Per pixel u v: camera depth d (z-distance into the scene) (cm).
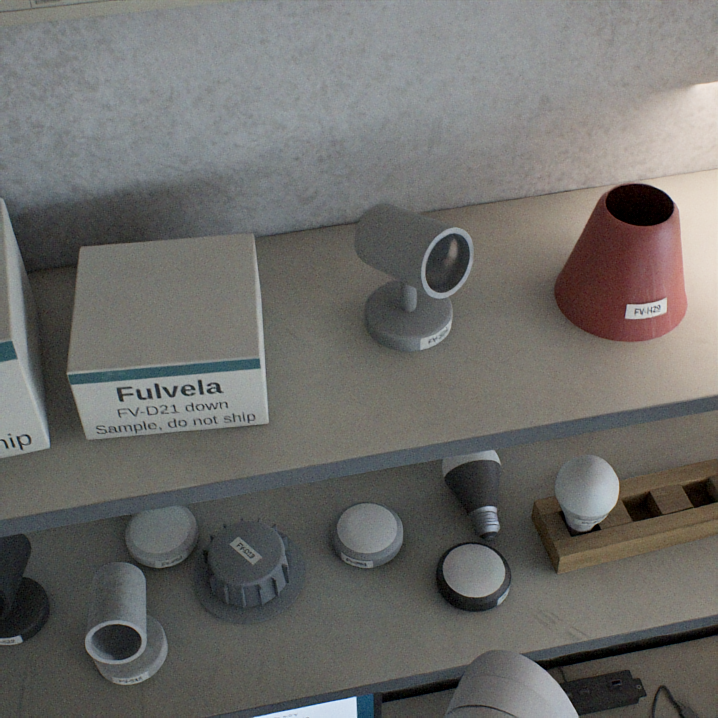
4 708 101.2
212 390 77.0
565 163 95.6
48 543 113.3
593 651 161.9
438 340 85.1
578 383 82.2
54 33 77.9
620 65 89.6
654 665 159.3
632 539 108.5
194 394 77.1
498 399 81.3
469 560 108.1
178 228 92.2
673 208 81.6
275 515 115.1
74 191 87.6
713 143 97.4
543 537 111.2
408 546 112.1
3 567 100.1
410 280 79.2
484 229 94.4
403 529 113.5
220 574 105.5
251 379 76.6
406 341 84.1
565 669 159.2
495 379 82.7
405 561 110.9
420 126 89.8
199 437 79.5
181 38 80.2
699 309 87.3
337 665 103.3
